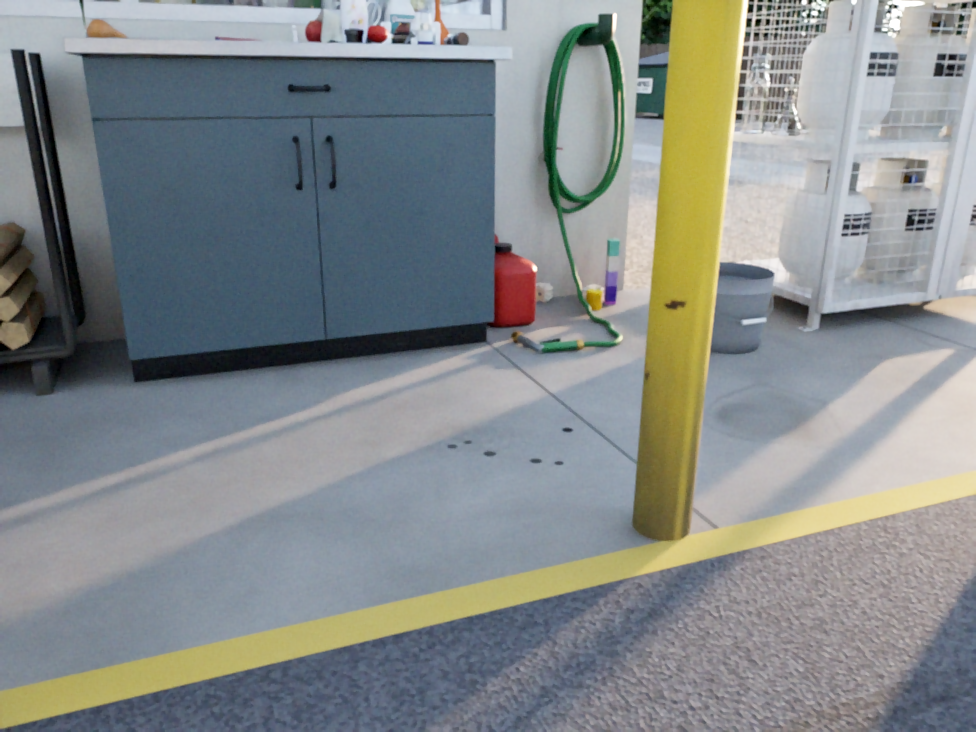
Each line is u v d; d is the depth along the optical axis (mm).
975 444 1948
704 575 1426
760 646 1247
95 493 1694
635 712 1116
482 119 2362
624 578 1414
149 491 1703
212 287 2235
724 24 1218
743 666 1205
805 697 1145
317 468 1808
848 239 2734
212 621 1297
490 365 2465
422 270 2446
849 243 2876
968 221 2896
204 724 1091
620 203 3224
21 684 1160
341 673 1186
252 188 2189
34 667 1194
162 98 2039
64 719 1098
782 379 2364
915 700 1140
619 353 2581
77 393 2228
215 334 2279
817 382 2342
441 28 2563
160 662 1205
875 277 3125
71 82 2405
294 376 2365
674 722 1099
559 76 2958
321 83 2166
